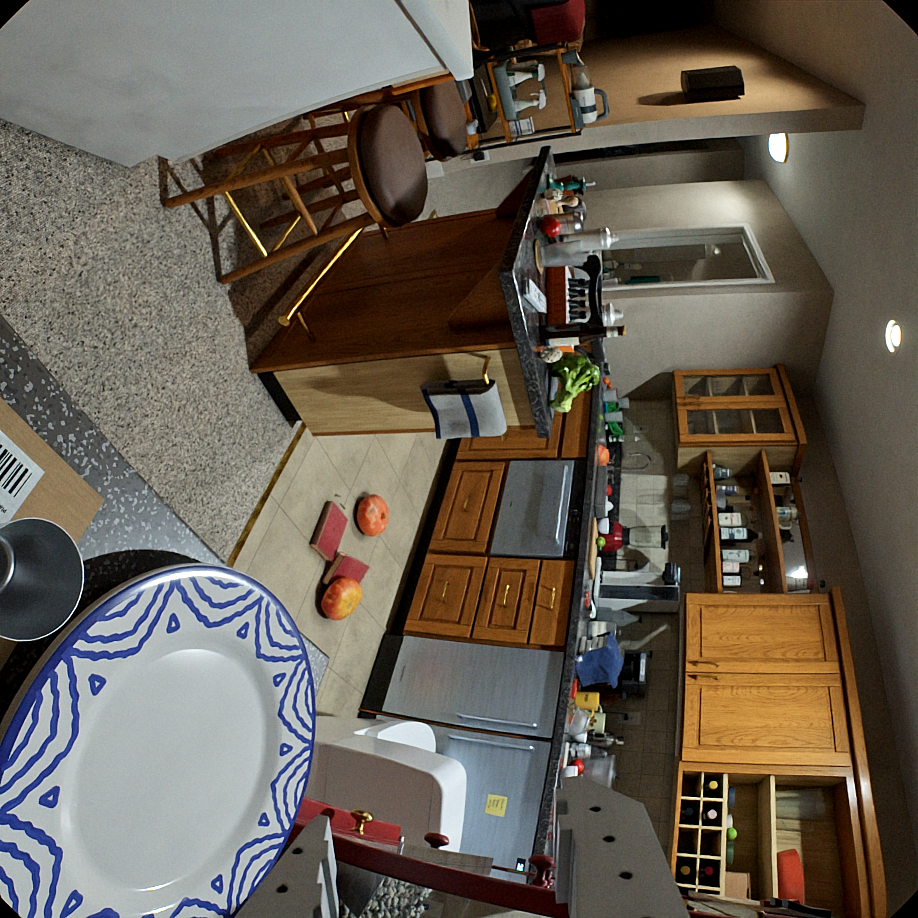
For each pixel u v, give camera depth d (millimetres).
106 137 972
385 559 2489
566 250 1786
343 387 1589
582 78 2231
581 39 4041
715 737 1941
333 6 696
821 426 3205
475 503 2808
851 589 2440
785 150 3264
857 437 2580
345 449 2174
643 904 59
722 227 3597
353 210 2204
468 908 1969
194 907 270
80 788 222
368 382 1549
